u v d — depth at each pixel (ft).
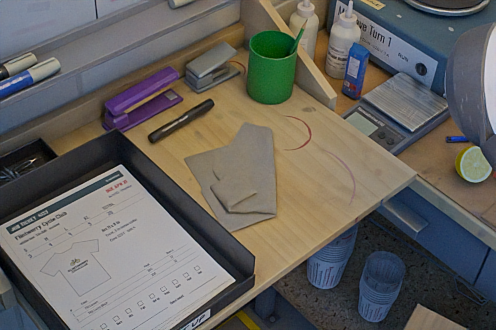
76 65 3.576
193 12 3.938
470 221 4.095
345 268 6.656
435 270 6.690
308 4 4.658
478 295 6.521
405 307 6.395
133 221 3.610
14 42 3.503
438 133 4.542
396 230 6.998
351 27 4.625
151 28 3.818
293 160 3.988
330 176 3.918
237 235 3.607
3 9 3.358
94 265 3.415
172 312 3.258
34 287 3.327
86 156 3.752
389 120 4.477
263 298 6.781
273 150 4.002
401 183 3.909
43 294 3.294
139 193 3.740
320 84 4.273
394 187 3.885
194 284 3.368
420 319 3.881
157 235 3.556
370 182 3.902
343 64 4.771
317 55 5.035
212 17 4.401
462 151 4.199
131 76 4.185
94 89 4.078
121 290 3.326
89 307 3.255
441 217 4.357
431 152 4.421
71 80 3.913
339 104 4.688
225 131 4.122
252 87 4.268
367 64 4.993
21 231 3.532
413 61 4.669
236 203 3.701
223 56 4.329
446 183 4.246
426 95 4.585
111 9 3.800
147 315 3.241
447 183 4.246
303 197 3.803
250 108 4.268
